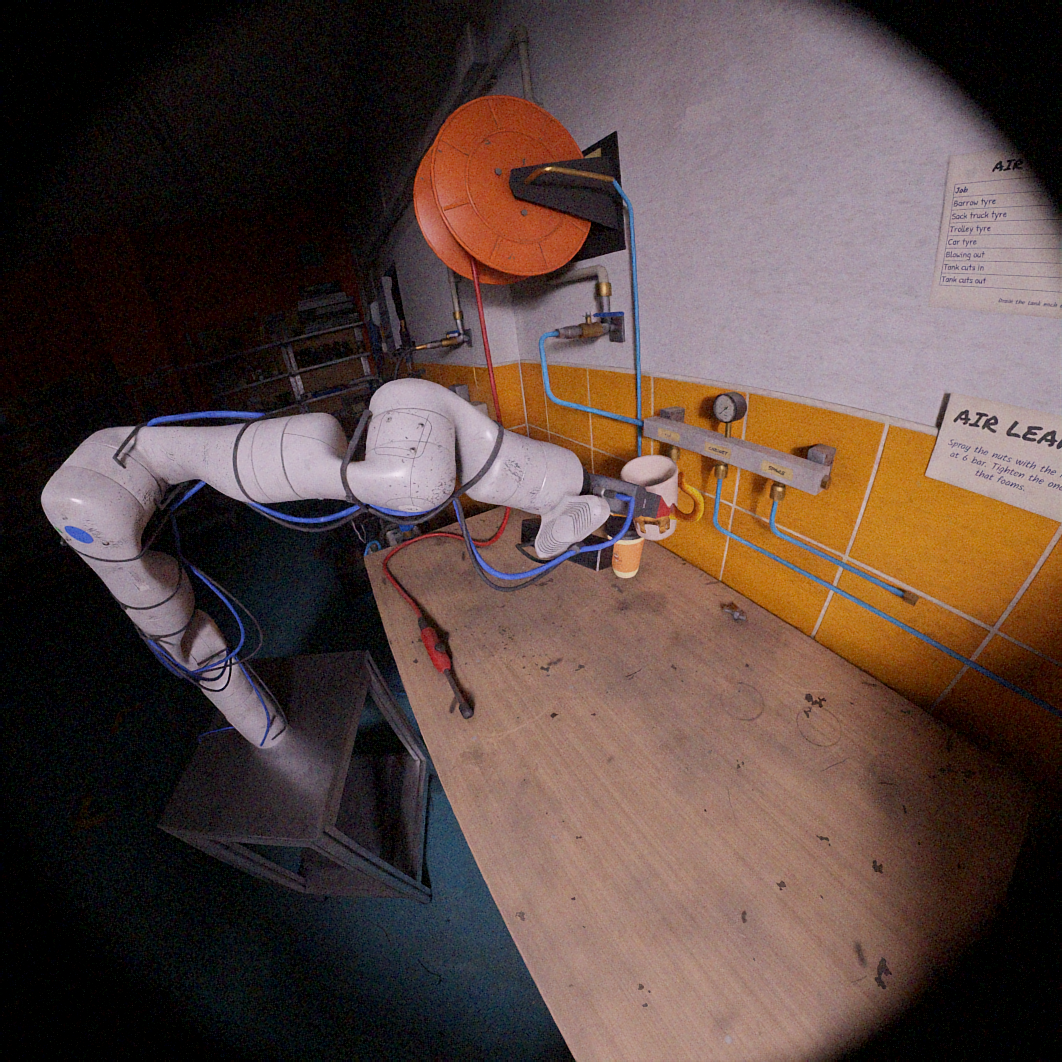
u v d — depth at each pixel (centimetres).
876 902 22.4
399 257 150.5
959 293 24.6
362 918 78.7
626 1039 18.5
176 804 51.9
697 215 46.1
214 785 56.2
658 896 28.0
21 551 249.4
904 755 33.1
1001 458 25.7
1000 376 24.2
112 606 229.1
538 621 64.8
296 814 52.6
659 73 38.5
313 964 67.3
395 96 114.6
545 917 27.7
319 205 291.1
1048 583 24.0
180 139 141.7
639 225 55.6
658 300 59.7
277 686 78.7
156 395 271.3
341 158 226.7
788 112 29.4
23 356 205.0
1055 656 24.0
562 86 53.0
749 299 45.7
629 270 62.2
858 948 20.0
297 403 330.9
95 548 24.2
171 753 123.5
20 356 203.5
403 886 71.3
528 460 33.0
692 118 38.7
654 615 62.3
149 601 33.6
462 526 32.7
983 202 19.7
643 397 71.7
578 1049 18.3
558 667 55.6
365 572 210.3
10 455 221.4
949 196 21.7
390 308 249.0
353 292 345.8
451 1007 60.6
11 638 198.3
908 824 27.0
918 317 28.9
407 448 25.0
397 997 62.2
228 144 163.9
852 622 46.8
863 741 36.2
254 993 59.3
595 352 80.0
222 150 167.5
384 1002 61.0
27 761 110.5
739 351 50.7
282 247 292.4
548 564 35.9
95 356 241.2
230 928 72.2
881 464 37.6
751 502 58.0
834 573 47.8
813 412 43.5
